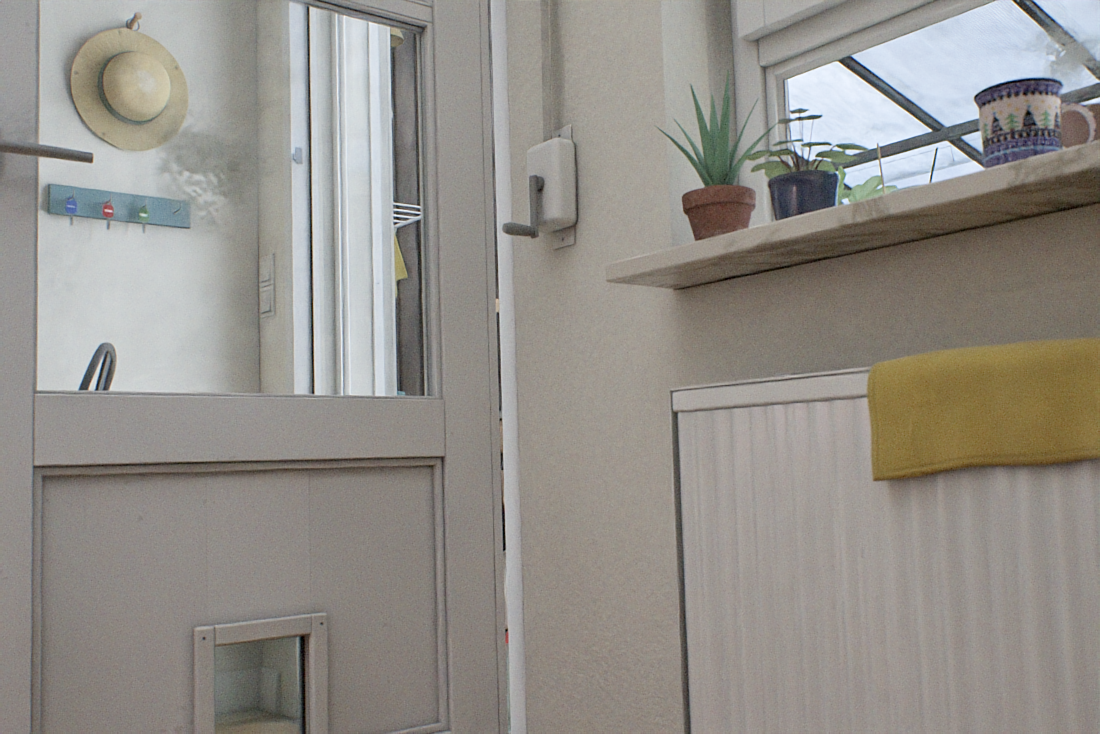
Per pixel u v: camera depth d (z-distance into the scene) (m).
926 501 1.202
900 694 1.215
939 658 1.185
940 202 1.167
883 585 1.243
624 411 1.764
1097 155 1.037
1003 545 1.125
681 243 1.704
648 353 1.723
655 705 1.689
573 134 1.887
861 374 1.269
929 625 1.192
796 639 1.338
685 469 1.487
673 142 1.621
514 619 1.980
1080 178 1.070
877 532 1.250
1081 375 1.057
